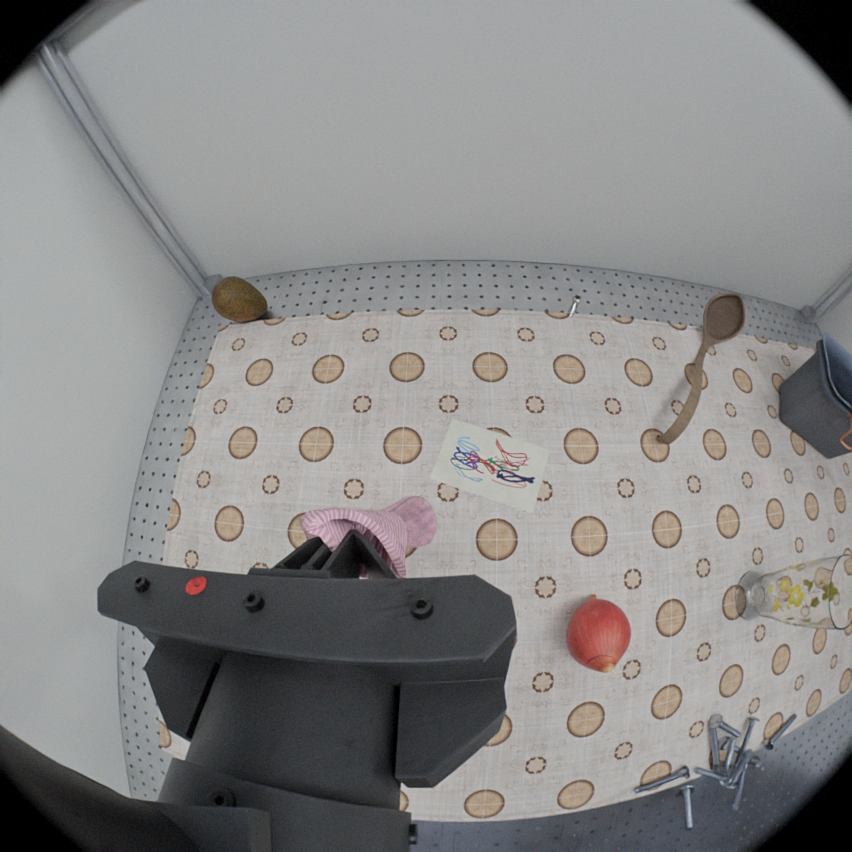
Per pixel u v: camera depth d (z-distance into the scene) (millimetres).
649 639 313
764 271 426
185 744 287
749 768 194
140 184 342
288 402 466
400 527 169
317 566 112
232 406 472
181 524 409
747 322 470
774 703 233
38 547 248
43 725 165
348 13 191
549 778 260
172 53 187
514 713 300
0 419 209
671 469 388
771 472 365
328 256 542
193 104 260
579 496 388
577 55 217
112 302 371
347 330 504
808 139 176
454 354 474
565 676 311
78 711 228
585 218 436
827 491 335
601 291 505
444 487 406
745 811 161
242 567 384
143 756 271
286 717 56
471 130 331
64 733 189
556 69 239
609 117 280
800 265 377
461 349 476
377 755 57
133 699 309
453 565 372
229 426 460
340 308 524
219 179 378
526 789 257
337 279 551
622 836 202
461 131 334
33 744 136
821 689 212
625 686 295
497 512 390
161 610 63
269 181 395
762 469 369
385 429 439
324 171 389
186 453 449
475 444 422
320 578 74
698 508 364
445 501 400
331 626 62
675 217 393
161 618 61
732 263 438
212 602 67
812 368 321
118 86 197
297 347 501
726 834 150
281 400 468
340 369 479
